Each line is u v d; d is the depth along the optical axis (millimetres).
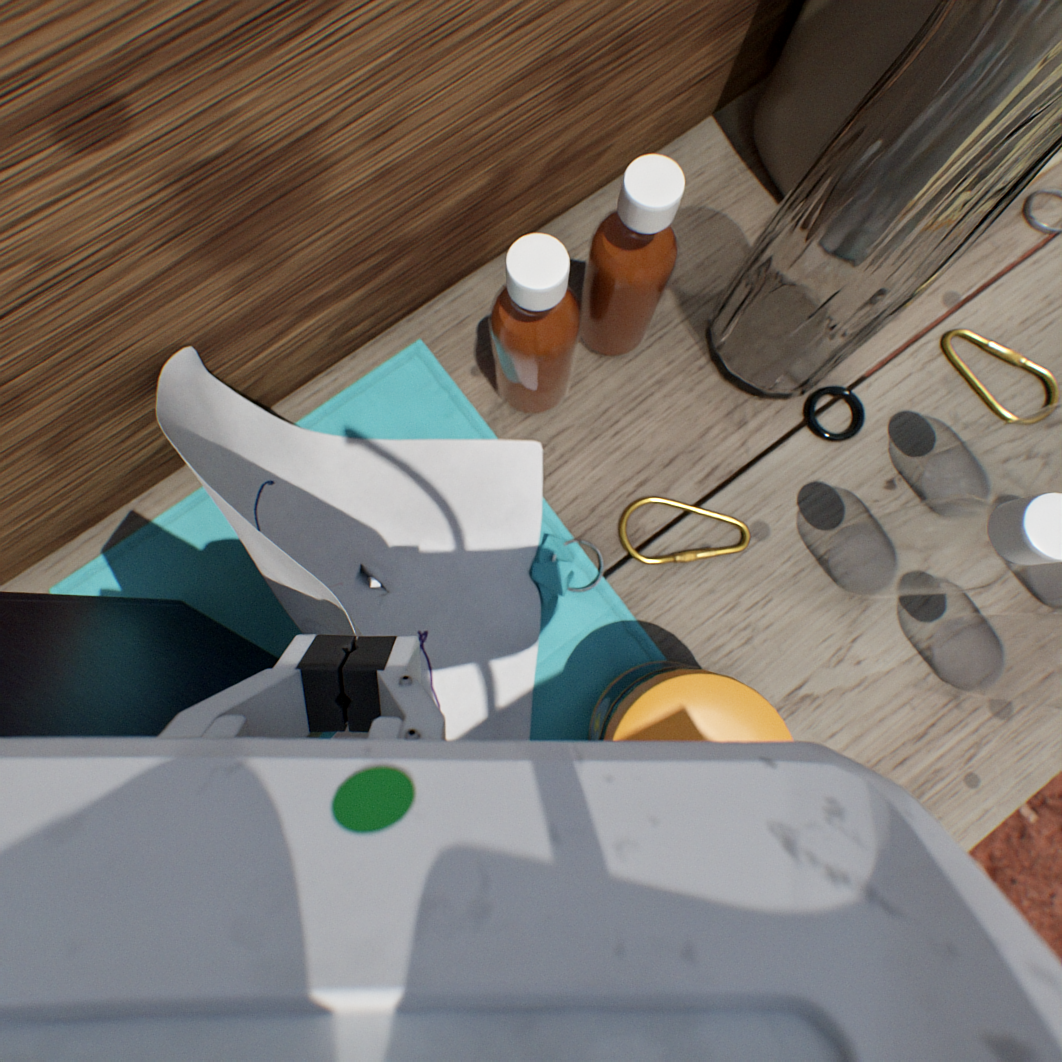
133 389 249
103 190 176
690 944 61
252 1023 56
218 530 314
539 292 216
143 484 310
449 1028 55
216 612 306
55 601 218
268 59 174
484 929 62
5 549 285
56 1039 55
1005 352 328
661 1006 57
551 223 348
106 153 168
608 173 341
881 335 335
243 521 177
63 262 186
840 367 332
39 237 176
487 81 231
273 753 86
